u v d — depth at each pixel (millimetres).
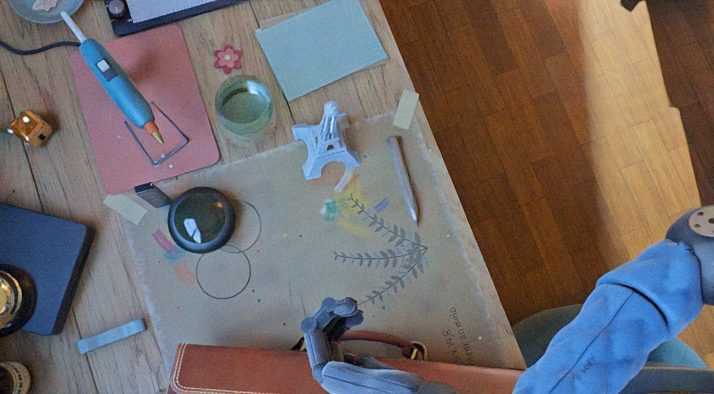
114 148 847
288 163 861
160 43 877
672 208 1671
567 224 1645
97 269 820
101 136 849
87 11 882
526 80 1710
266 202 849
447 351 829
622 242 1646
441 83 1693
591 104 1710
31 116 811
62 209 831
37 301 774
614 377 552
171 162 848
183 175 850
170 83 868
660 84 1734
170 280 823
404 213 859
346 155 843
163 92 865
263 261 835
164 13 880
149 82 866
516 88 1704
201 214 798
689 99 1731
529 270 1617
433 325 834
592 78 1724
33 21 856
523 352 1417
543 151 1677
